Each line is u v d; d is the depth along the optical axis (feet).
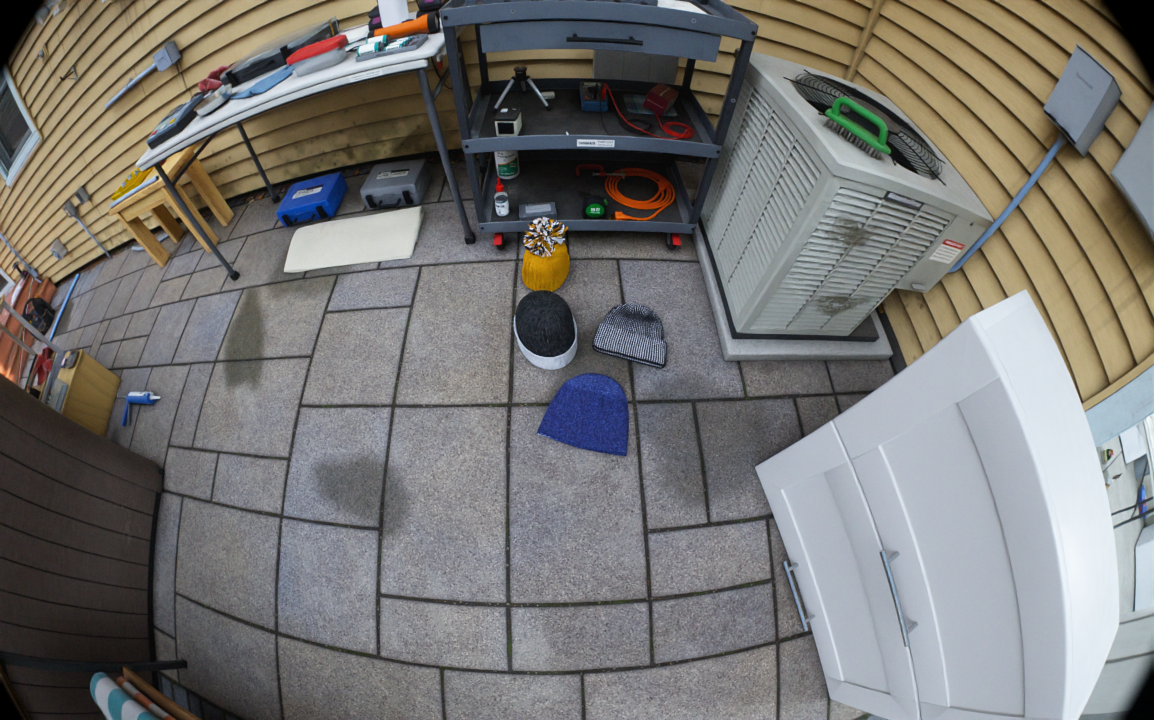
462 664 2.577
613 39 2.150
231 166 4.386
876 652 1.856
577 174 4.464
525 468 3.342
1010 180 1.775
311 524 2.998
